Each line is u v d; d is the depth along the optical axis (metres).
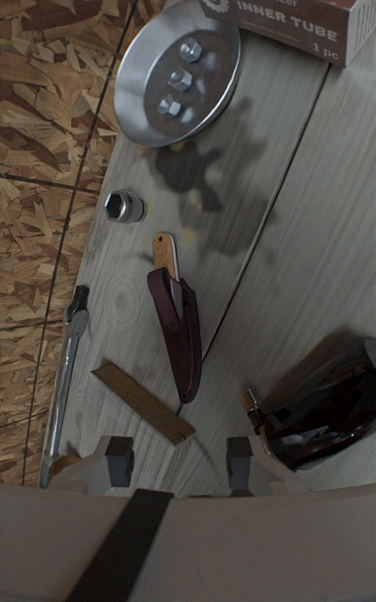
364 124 0.201
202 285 0.302
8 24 0.224
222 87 0.255
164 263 0.308
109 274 0.384
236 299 0.281
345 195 0.217
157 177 0.325
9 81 0.256
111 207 0.330
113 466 0.124
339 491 0.087
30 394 0.497
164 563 0.067
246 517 0.081
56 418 0.467
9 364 0.434
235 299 0.282
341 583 0.057
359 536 0.069
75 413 0.464
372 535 0.068
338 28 0.148
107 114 0.356
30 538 0.071
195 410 0.320
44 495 0.088
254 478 0.120
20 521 0.076
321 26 0.155
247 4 0.175
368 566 0.060
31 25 0.239
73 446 0.481
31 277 0.396
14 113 0.277
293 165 0.238
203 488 0.322
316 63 0.215
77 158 0.359
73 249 0.426
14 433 0.509
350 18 0.137
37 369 0.483
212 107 0.263
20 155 0.306
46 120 0.306
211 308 0.298
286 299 0.253
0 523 0.074
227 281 0.285
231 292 0.285
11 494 0.086
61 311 0.465
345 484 0.229
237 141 0.266
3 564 0.062
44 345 0.471
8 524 0.074
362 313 0.217
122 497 0.090
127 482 0.126
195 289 0.308
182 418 0.331
